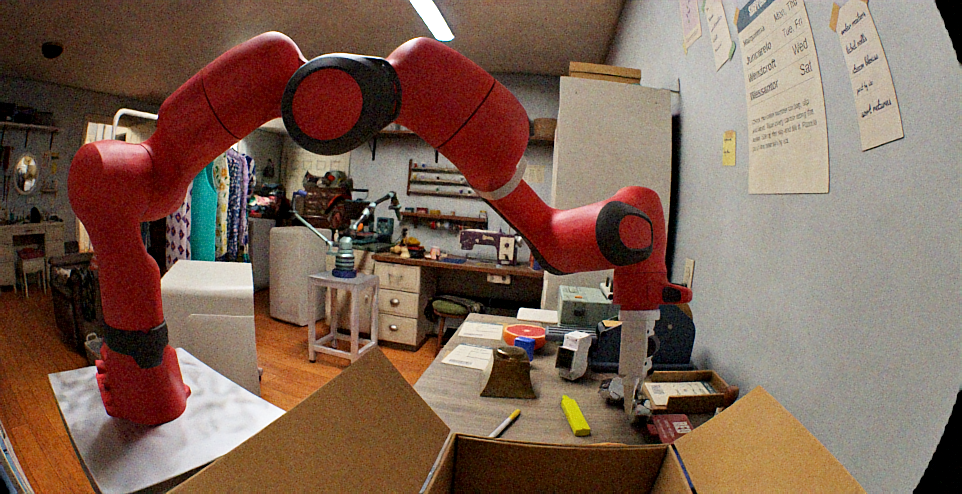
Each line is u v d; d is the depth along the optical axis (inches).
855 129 11.56
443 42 117.86
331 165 318.83
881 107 8.76
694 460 10.21
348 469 8.42
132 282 15.18
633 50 72.24
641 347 21.74
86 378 15.61
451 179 148.82
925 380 3.96
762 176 23.70
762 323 21.82
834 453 9.22
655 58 55.59
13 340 46.27
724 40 28.50
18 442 18.01
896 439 4.56
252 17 91.87
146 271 16.09
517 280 145.57
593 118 46.81
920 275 6.10
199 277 49.84
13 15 25.96
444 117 17.14
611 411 24.07
